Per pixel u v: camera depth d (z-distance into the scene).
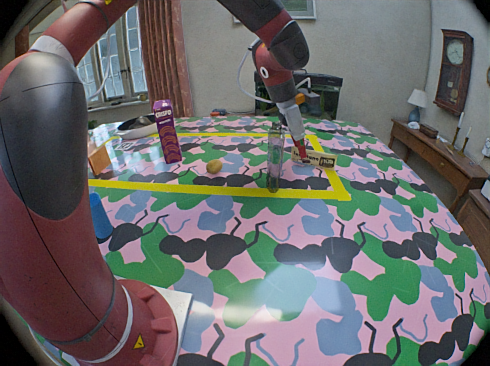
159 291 0.289
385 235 0.393
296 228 0.431
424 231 0.385
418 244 0.355
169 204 0.502
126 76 2.240
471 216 0.648
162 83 1.410
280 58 0.352
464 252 0.298
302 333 0.241
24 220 0.066
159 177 0.615
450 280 0.254
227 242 0.401
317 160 0.636
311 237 0.407
